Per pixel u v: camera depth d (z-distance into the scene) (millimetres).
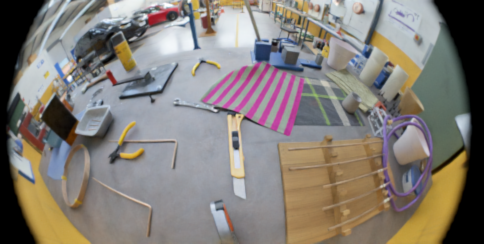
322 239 141
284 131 269
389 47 757
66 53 3036
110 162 218
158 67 412
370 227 136
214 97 324
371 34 958
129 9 5126
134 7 5518
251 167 230
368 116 293
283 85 352
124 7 4509
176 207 187
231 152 237
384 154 193
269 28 3497
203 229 170
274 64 396
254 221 179
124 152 238
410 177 140
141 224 160
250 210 189
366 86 402
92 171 199
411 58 455
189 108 307
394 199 144
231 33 3058
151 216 172
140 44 3390
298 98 324
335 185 173
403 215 113
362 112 310
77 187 162
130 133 267
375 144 234
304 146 238
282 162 222
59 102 151
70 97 338
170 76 383
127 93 338
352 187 185
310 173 209
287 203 183
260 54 391
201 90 342
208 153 245
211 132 270
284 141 258
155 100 327
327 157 213
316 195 186
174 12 4842
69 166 188
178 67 420
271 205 193
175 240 154
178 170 224
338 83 372
